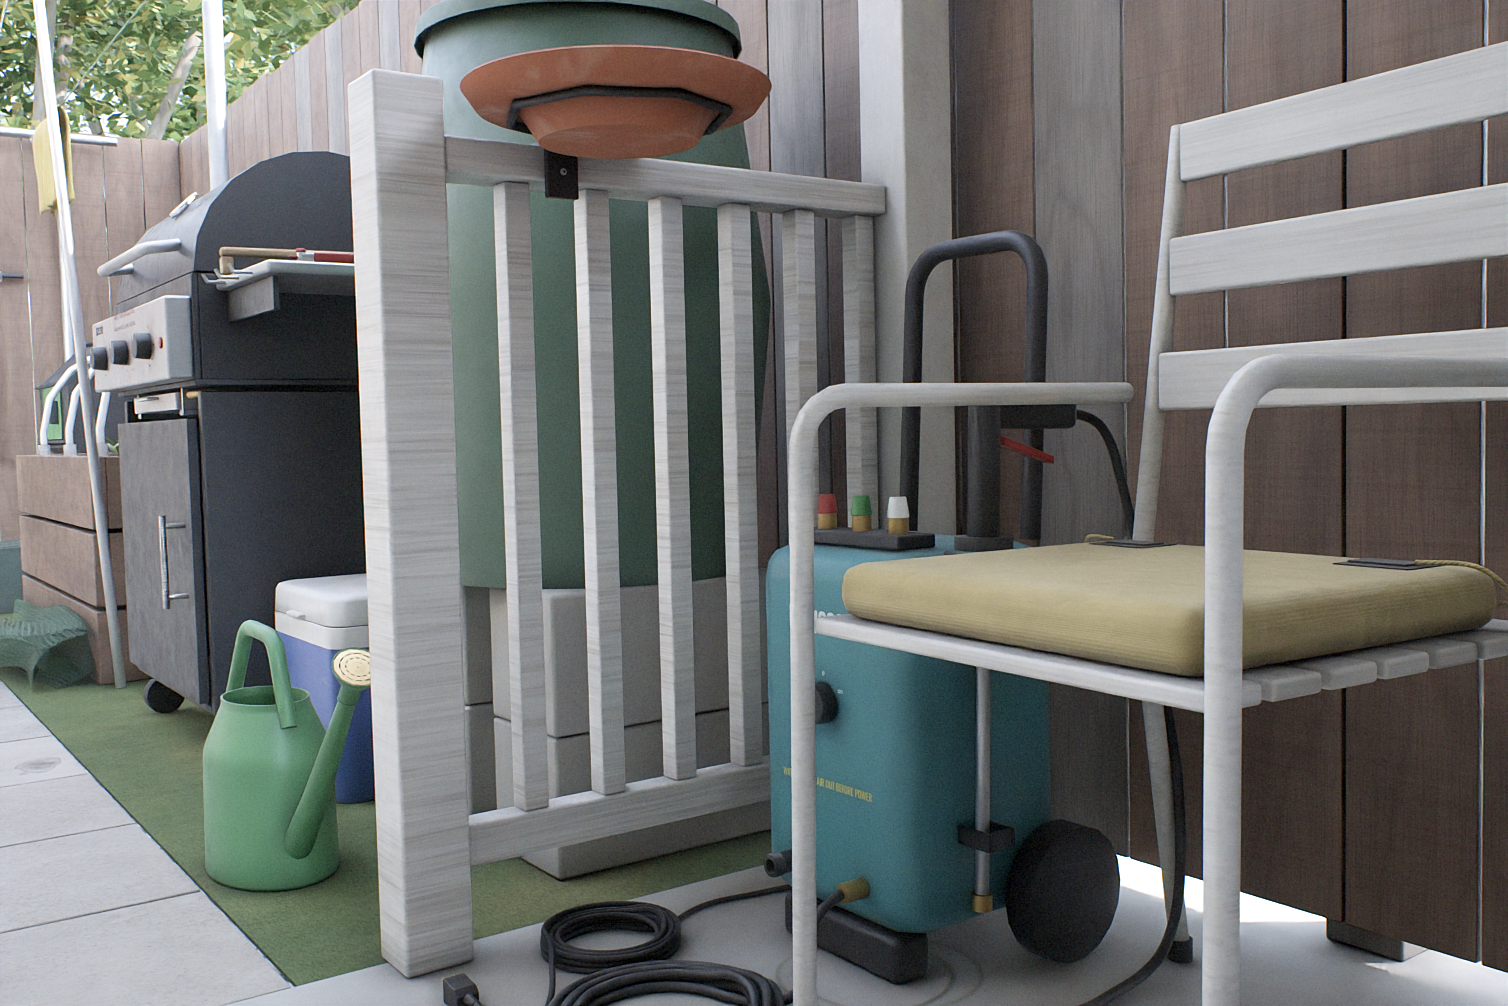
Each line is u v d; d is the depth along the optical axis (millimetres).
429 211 1445
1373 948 1465
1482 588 1029
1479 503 1334
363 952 1539
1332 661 932
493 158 1491
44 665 3388
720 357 1853
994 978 1425
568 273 1750
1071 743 1777
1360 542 1437
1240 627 816
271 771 1744
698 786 1698
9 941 1599
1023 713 1459
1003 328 1838
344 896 1728
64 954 1554
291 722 1765
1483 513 1339
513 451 1539
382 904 1508
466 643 1977
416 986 1440
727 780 1724
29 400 5135
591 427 1600
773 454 2279
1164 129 1610
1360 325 1424
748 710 1745
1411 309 1379
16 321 5101
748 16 2272
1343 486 1452
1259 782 1551
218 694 2384
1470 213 1130
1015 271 1815
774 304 2255
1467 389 1122
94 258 5252
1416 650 982
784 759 1529
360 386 1480
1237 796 819
